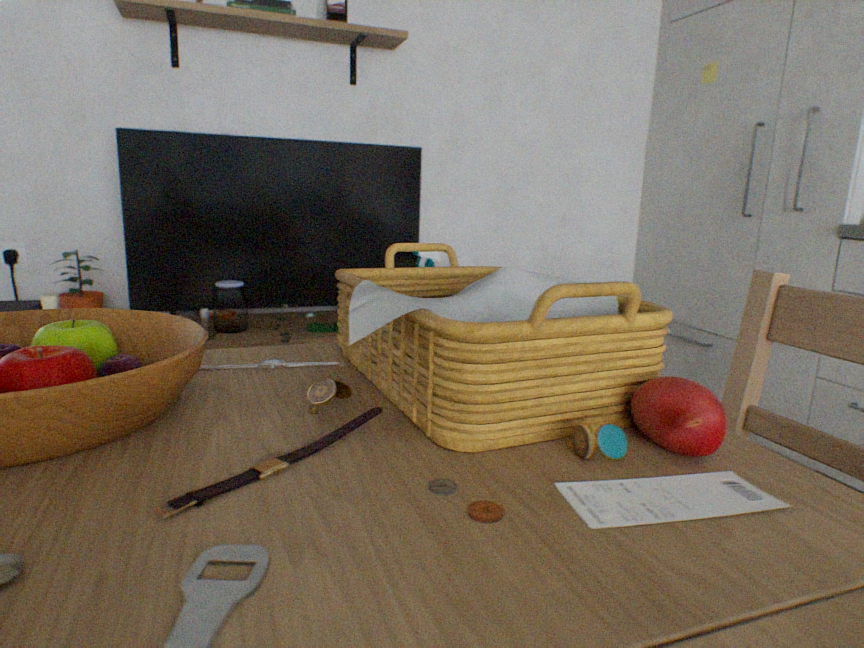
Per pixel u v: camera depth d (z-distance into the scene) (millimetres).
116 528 355
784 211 2005
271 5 1855
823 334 790
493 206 2434
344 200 2007
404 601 300
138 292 1845
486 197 2415
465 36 2244
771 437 845
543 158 2467
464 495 409
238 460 449
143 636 271
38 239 1903
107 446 466
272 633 276
